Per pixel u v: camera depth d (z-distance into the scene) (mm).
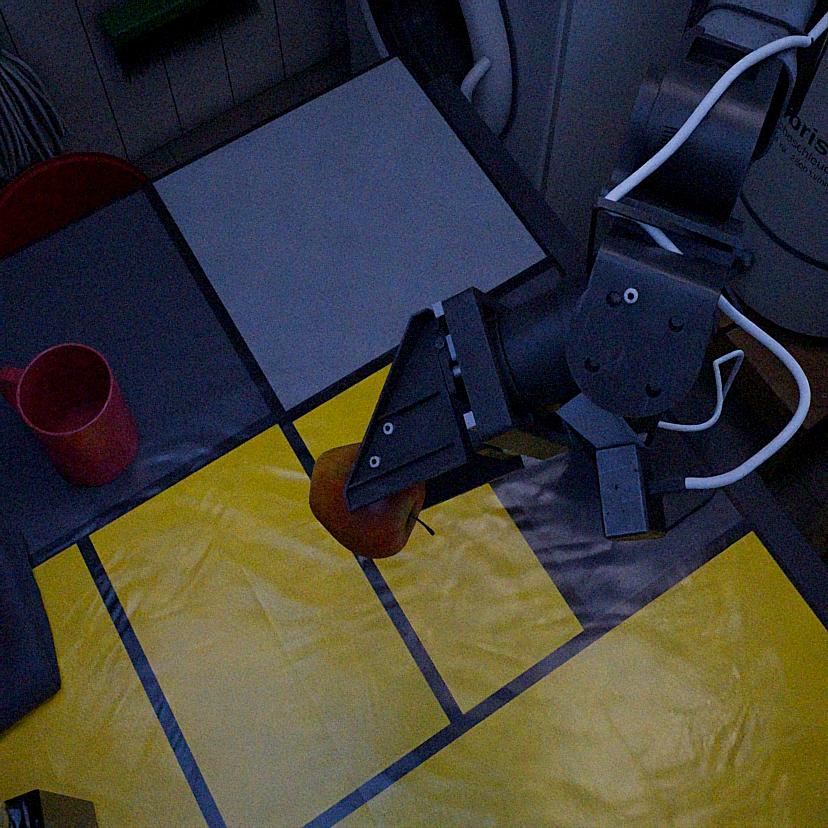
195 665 918
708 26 553
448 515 973
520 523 969
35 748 891
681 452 986
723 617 932
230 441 1005
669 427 927
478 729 894
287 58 2234
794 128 1437
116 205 1119
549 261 1086
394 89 1180
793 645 921
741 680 909
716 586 944
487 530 967
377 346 1046
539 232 1104
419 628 930
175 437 1008
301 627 931
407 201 1118
